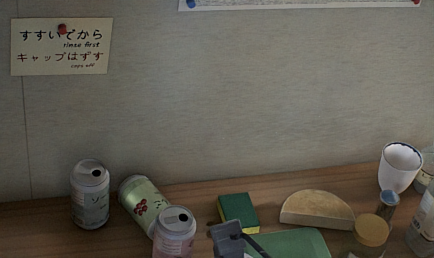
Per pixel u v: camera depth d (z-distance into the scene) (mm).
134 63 1136
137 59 1133
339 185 1402
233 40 1156
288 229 1306
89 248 1222
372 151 1443
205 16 1109
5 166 1215
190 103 1226
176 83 1187
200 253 1243
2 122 1147
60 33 1046
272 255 1144
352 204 1369
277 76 1235
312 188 1388
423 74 1326
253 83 1232
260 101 1265
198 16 1106
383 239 1174
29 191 1271
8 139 1175
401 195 1401
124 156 1272
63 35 1063
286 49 1198
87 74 1127
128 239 1246
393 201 1275
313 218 1302
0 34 1033
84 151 1239
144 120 1226
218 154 1331
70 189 1203
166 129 1253
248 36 1158
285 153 1377
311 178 1407
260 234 1174
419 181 1391
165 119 1237
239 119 1283
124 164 1286
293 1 1130
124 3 1055
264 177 1394
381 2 1177
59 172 1258
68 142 1215
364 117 1365
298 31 1178
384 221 1203
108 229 1257
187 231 1127
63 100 1150
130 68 1141
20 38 1046
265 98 1263
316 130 1355
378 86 1317
